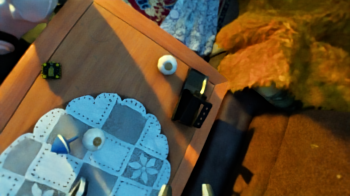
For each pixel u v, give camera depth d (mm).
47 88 373
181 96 497
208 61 1194
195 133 537
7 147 333
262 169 585
